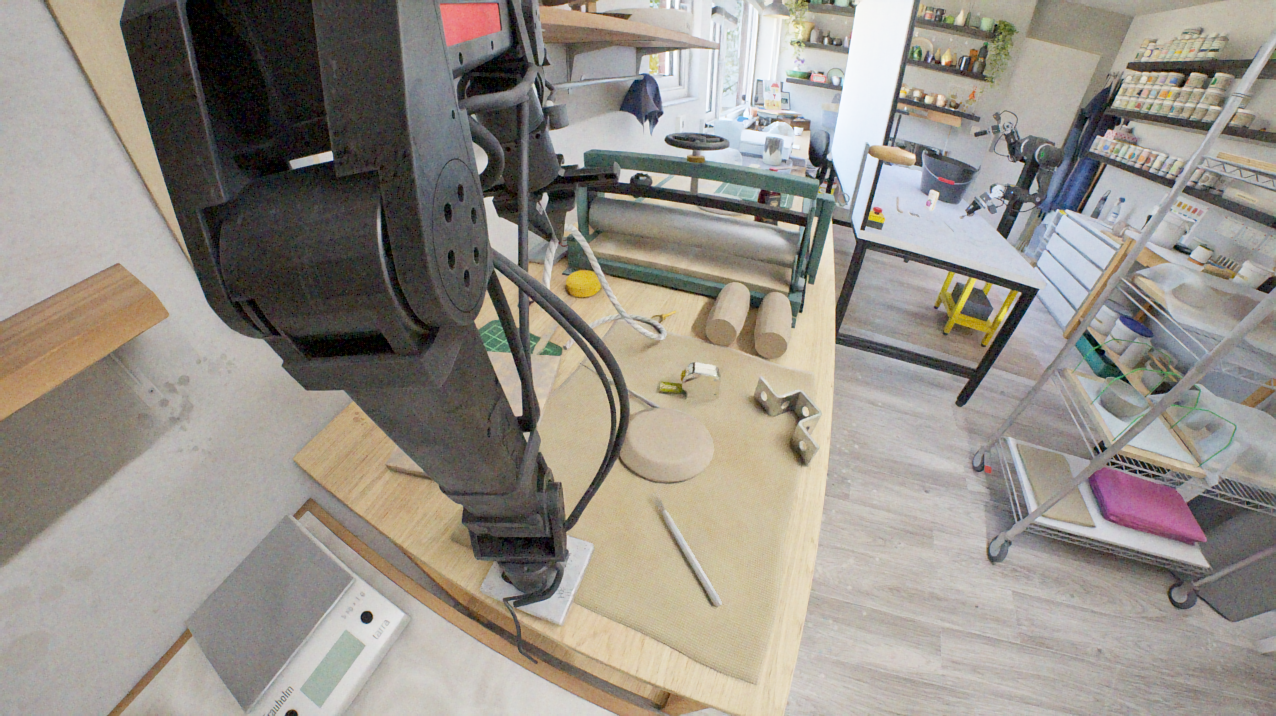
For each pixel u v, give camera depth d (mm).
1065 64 2271
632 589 376
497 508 261
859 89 1700
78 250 221
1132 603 855
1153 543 826
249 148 95
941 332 2146
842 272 2691
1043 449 1184
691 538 419
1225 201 1141
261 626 330
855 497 1350
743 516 437
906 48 965
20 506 199
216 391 377
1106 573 954
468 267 123
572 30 500
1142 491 919
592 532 425
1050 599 936
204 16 70
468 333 167
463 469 203
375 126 77
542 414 549
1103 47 2052
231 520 412
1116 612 849
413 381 124
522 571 321
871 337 2102
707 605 361
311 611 354
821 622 1020
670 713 816
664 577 386
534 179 353
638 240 894
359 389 126
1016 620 912
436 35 84
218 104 86
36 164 178
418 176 84
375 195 87
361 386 125
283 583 373
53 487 223
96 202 225
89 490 253
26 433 202
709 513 443
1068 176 2672
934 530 1207
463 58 143
